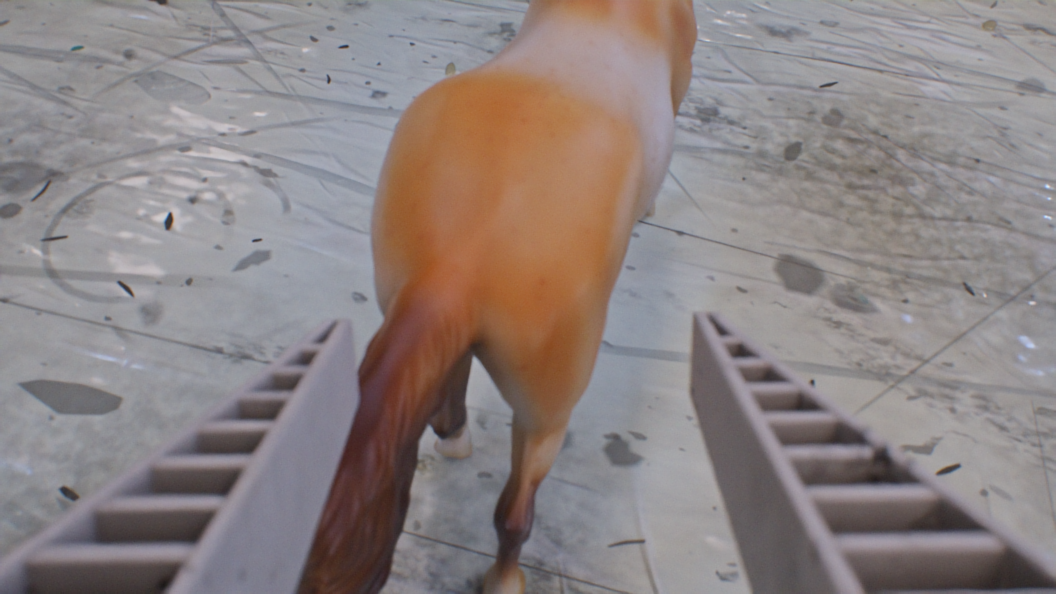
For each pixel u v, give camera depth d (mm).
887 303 308
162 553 78
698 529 252
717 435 118
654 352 291
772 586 91
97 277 304
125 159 342
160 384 277
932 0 432
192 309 297
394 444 154
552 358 164
